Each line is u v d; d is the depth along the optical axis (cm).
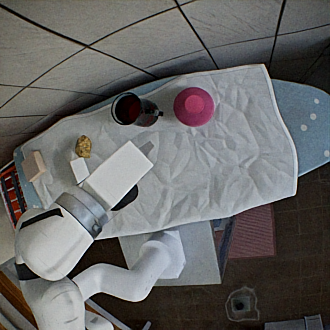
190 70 56.3
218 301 166.9
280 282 147.4
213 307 170.1
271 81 40.8
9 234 124.9
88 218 29.6
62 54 29.7
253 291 155.7
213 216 54.3
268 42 40.3
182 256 82.6
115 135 55.2
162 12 25.6
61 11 19.9
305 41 39.7
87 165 60.4
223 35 36.1
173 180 54.8
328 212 123.1
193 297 172.2
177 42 37.1
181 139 51.0
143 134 53.1
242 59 51.7
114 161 29.5
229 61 52.7
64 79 40.2
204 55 46.4
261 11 27.6
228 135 47.7
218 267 81.3
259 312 159.9
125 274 61.7
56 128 59.4
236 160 49.0
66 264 28.6
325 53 47.3
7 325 124.7
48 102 49.8
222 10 26.8
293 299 148.4
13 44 22.4
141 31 30.0
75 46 28.7
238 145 47.7
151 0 22.1
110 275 61.5
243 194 50.0
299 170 45.5
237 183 50.1
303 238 133.2
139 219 60.1
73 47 28.8
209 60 50.3
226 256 98.6
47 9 19.0
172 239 80.0
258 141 46.1
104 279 61.3
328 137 40.9
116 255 180.5
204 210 54.0
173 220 57.7
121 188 29.5
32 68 30.2
